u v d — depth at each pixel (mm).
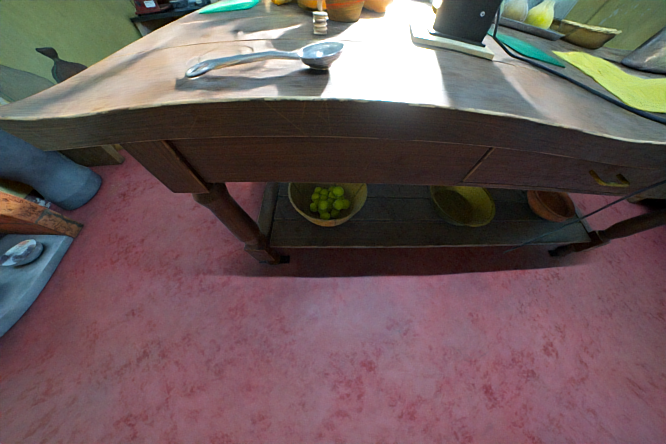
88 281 753
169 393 583
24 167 693
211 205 379
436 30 252
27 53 844
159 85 154
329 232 721
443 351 710
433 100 152
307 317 759
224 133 169
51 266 744
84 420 506
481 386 644
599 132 160
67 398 530
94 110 134
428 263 901
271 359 675
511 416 584
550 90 205
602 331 736
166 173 278
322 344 712
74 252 818
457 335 742
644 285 864
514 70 228
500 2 198
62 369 569
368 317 770
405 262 899
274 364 667
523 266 910
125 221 933
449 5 218
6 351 586
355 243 703
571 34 509
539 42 417
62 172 837
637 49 391
